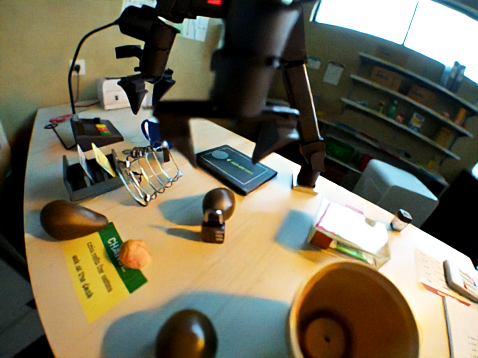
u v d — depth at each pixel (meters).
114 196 0.272
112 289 0.151
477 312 0.235
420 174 1.973
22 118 0.337
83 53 0.495
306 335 0.182
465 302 0.270
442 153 1.754
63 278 0.121
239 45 0.109
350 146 2.250
